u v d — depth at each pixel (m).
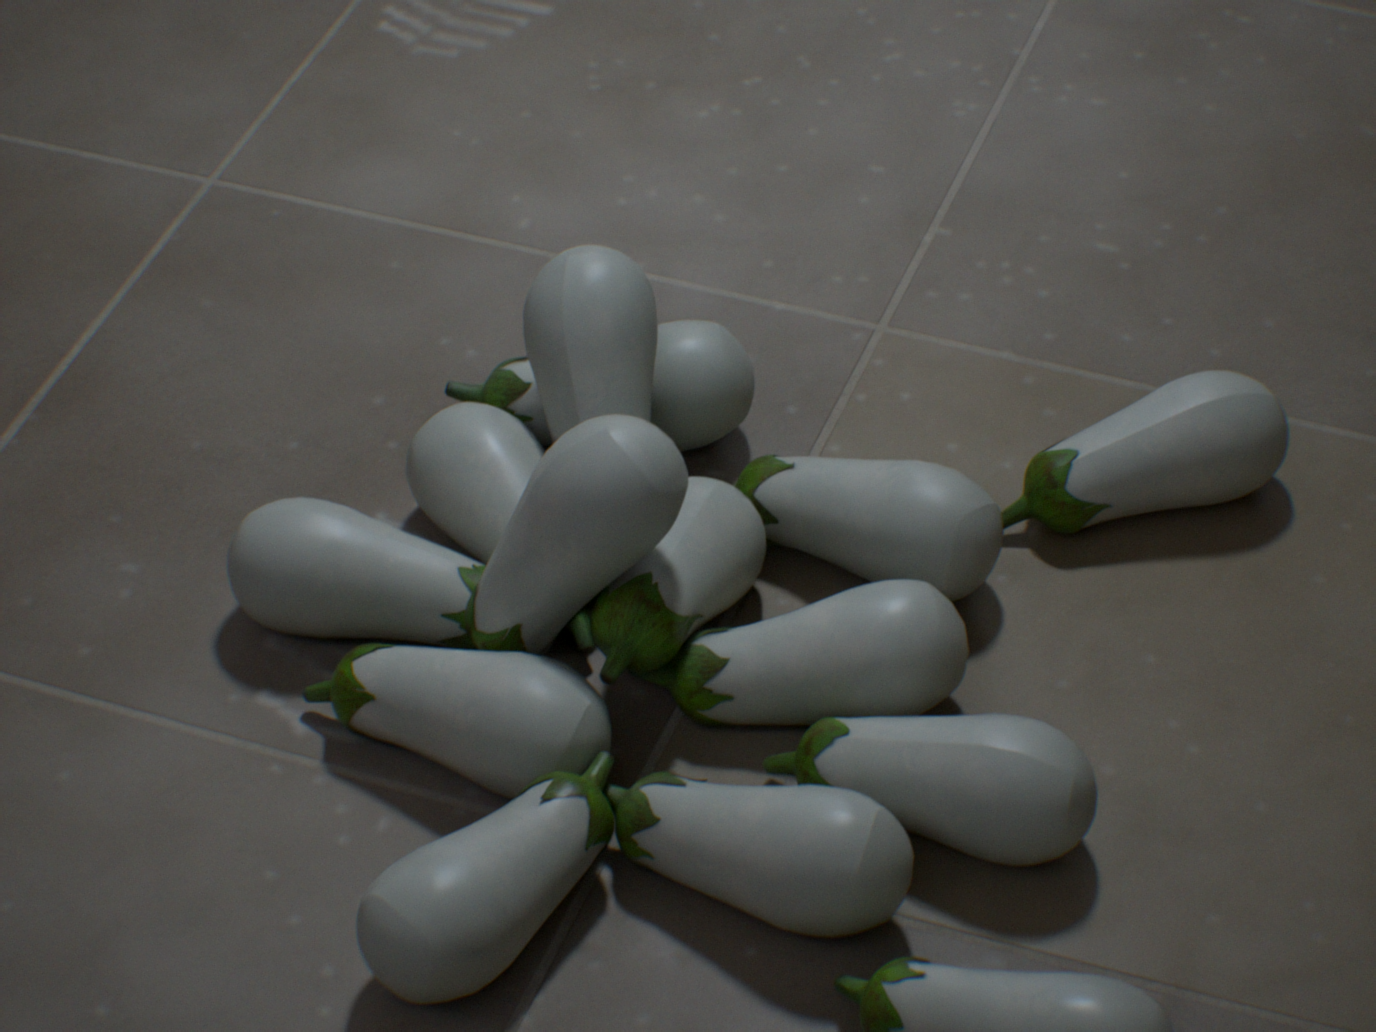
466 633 1.856
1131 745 1.831
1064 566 1.938
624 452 1.757
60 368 2.076
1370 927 1.731
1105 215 2.189
